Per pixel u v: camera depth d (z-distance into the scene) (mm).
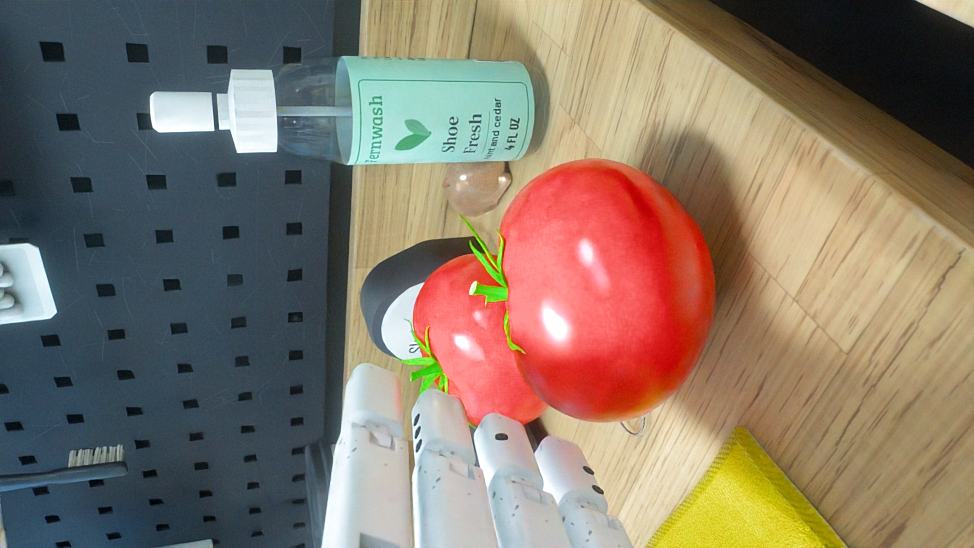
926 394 145
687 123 214
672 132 221
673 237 177
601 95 261
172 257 424
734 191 196
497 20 349
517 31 328
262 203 421
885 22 277
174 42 346
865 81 209
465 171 341
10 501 507
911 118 190
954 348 138
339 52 398
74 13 323
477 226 402
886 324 153
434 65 286
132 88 353
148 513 566
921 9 311
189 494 568
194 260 430
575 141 283
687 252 179
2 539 81
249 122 262
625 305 169
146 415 498
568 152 289
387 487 140
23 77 333
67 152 363
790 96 186
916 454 148
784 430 185
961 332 137
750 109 188
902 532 153
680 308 175
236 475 572
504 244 192
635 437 257
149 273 425
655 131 230
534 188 192
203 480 563
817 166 168
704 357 215
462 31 380
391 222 446
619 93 249
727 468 203
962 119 197
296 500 654
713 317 195
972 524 137
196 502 577
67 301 418
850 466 165
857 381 162
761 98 184
